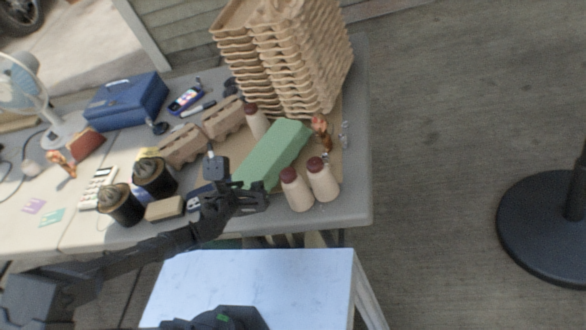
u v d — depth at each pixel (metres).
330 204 0.936
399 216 1.721
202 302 0.910
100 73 3.755
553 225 1.409
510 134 1.804
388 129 2.072
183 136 1.199
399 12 2.743
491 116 1.905
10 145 1.690
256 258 0.939
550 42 2.089
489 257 1.485
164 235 0.648
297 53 0.965
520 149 1.737
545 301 1.333
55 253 1.189
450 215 1.645
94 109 1.435
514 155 1.727
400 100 2.181
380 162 1.948
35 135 1.674
